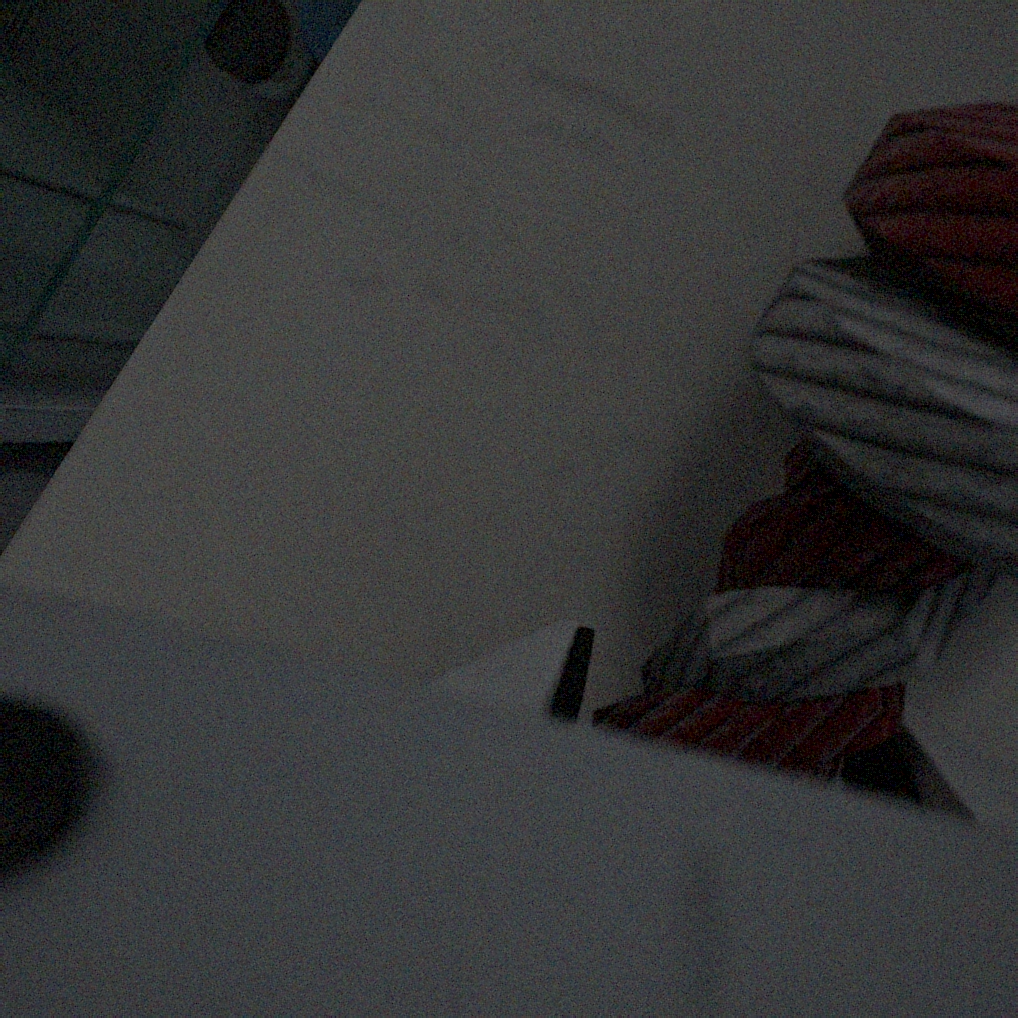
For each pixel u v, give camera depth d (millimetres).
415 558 116
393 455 116
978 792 65
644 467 103
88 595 140
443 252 111
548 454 108
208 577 130
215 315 125
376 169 113
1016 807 63
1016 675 90
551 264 105
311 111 116
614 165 101
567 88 102
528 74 104
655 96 99
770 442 97
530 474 109
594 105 101
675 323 100
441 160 110
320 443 121
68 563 142
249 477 126
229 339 125
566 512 107
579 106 102
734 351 98
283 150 118
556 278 105
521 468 109
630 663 106
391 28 110
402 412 115
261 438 124
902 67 89
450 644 116
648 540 104
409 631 118
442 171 110
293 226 119
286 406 122
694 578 102
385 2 110
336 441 119
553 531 108
